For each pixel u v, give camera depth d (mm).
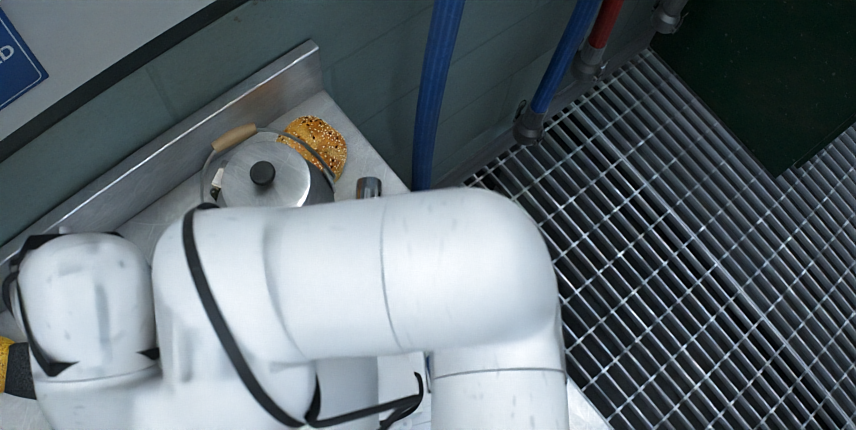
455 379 381
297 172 659
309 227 331
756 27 1708
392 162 1444
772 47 1703
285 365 341
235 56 791
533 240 332
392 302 314
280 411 333
